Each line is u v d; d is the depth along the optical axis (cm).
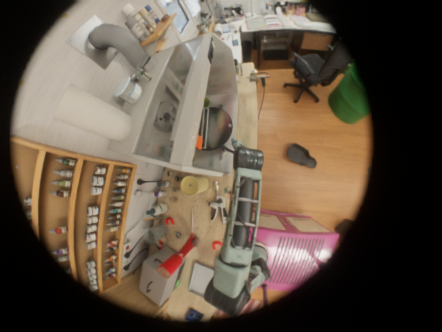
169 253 52.6
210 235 52.9
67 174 27.3
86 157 32.1
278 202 101.9
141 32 42.3
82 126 24.7
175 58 53.7
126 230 53.2
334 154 83.9
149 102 38.0
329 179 80.5
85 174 36.3
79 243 28.6
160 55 48.6
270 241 53.5
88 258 29.7
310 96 113.6
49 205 22.2
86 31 26.8
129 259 51.5
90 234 31.9
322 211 74.2
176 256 36.6
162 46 67.5
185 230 59.5
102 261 35.4
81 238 30.1
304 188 92.9
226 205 55.2
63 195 25.3
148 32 47.3
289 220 70.0
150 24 47.5
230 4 114.5
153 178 74.8
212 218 53.8
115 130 32.3
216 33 120.1
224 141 63.1
